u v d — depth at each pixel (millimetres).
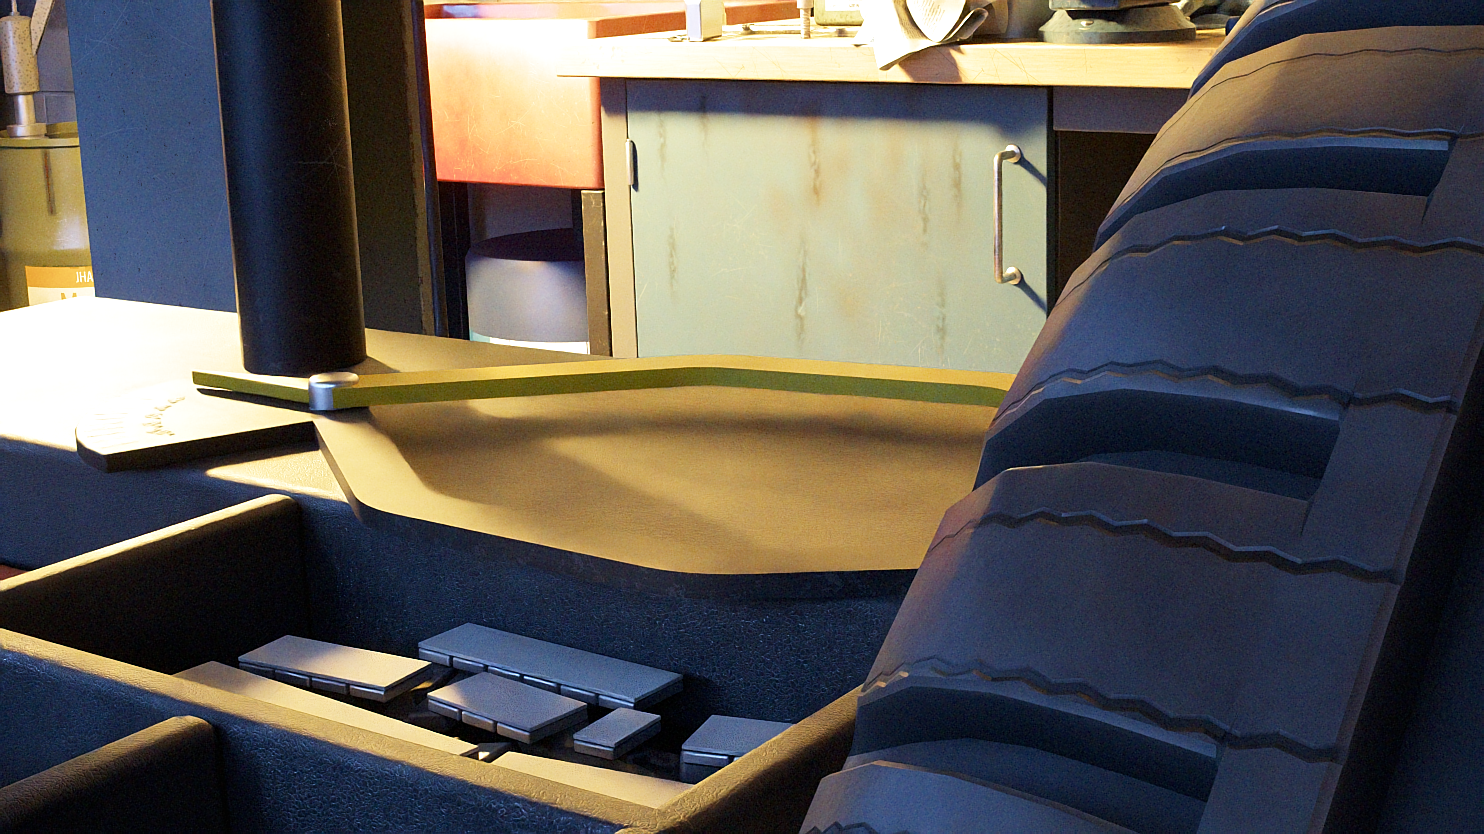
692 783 443
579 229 2999
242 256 696
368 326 1242
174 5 1090
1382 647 124
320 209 691
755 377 623
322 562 550
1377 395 136
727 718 449
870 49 2152
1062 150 2125
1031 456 164
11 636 440
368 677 480
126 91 1127
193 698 401
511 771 361
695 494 534
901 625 155
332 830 380
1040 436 161
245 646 537
